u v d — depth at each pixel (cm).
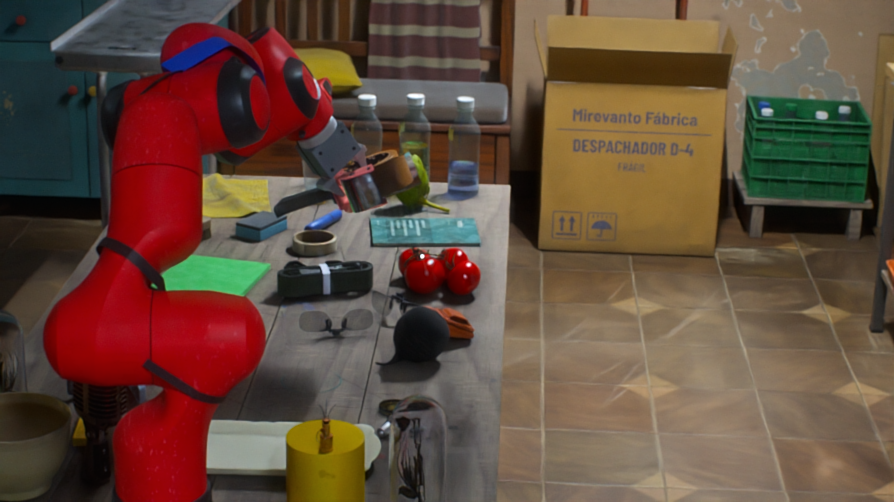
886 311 501.5
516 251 543.4
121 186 193.0
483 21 575.5
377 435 244.5
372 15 563.7
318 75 535.6
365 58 581.9
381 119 538.1
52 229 552.3
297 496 211.1
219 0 463.8
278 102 242.7
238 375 189.8
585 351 467.8
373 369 266.7
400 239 323.0
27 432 231.0
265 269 304.9
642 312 496.3
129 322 186.1
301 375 263.9
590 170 533.7
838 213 577.9
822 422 427.4
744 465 403.9
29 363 265.0
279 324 283.3
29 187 554.3
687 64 515.7
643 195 535.9
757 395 442.9
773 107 576.4
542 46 577.5
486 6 573.6
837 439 418.3
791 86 577.9
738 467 402.8
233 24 579.8
